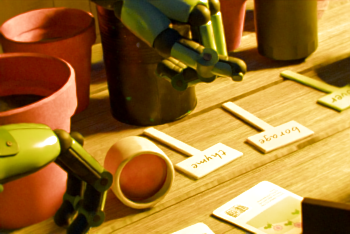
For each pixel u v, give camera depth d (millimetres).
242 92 1083
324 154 936
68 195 586
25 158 517
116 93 1032
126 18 599
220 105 1064
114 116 1056
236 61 584
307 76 1104
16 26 1085
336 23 1242
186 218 857
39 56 901
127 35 986
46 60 898
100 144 1004
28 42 1010
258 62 1155
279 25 1110
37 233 860
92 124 1049
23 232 864
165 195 876
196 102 1068
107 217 872
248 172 920
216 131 1003
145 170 877
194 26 596
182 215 862
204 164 934
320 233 545
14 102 891
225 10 1156
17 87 915
